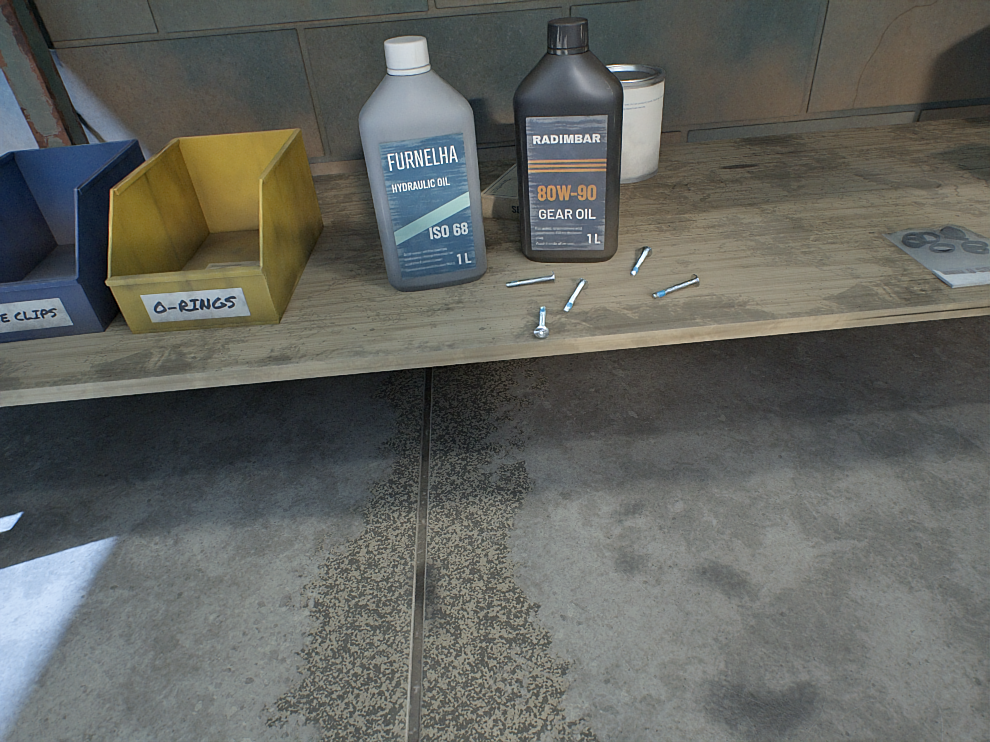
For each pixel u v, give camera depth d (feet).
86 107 3.353
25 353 2.126
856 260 2.259
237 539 2.294
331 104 3.425
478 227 2.207
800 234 2.448
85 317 2.163
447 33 3.267
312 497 2.433
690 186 2.898
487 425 2.696
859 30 3.392
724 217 2.613
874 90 3.575
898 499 2.243
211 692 1.848
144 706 1.828
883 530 2.143
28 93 3.048
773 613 1.930
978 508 2.190
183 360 2.030
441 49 3.307
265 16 3.173
